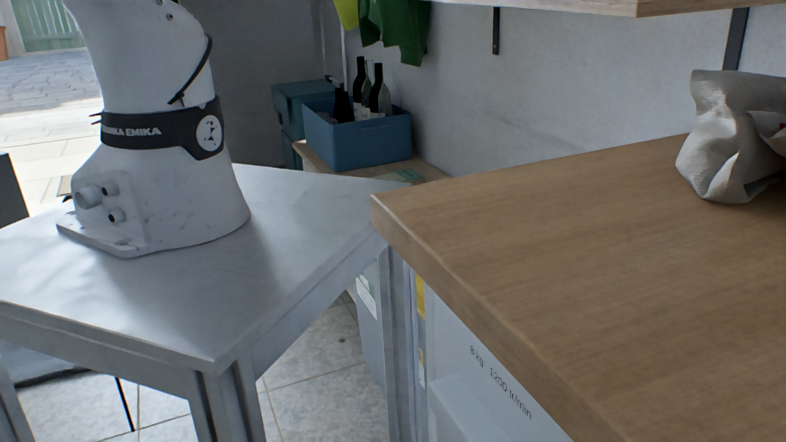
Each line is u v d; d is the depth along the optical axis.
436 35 1.694
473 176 0.486
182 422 1.490
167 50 0.541
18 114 5.086
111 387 1.631
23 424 0.683
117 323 0.473
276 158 3.148
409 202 0.440
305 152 2.062
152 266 0.563
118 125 0.559
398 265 0.756
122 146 0.568
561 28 1.173
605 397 0.237
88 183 0.620
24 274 0.561
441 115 1.768
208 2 2.737
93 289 0.527
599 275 0.327
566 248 0.359
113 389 1.622
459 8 1.539
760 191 0.416
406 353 0.812
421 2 1.682
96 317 0.483
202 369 0.432
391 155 1.891
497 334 0.300
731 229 0.372
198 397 0.449
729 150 0.429
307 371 1.655
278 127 3.089
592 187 0.450
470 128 1.613
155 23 0.527
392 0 1.590
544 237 0.374
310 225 0.635
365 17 1.721
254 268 0.550
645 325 0.281
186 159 0.582
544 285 0.320
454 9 1.565
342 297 2.016
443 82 1.712
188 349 0.436
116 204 0.601
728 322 0.280
